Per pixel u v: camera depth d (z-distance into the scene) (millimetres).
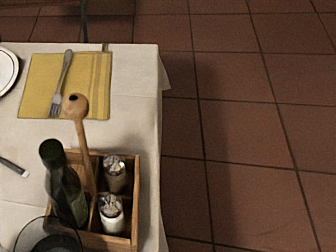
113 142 645
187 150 1382
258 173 1264
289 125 1369
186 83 1616
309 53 1597
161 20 1962
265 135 1361
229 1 1960
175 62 1720
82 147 445
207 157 1345
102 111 696
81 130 419
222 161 1323
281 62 1592
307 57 1583
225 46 1729
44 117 715
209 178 1286
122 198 529
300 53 1607
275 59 1611
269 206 1180
